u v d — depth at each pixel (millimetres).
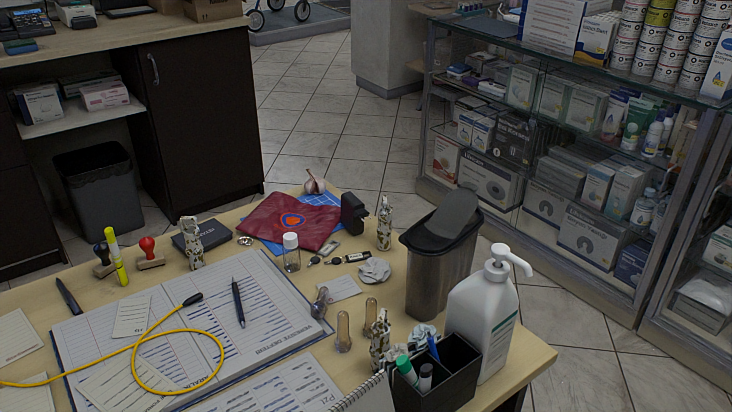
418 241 942
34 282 1103
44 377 894
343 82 4146
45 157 2483
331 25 5241
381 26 3616
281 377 899
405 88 3911
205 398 870
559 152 2158
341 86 4075
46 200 2571
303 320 993
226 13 2236
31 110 2055
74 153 2418
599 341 1968
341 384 896
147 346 939
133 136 2620
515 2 2412
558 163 2144
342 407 702
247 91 2451
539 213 2394
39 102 2060
